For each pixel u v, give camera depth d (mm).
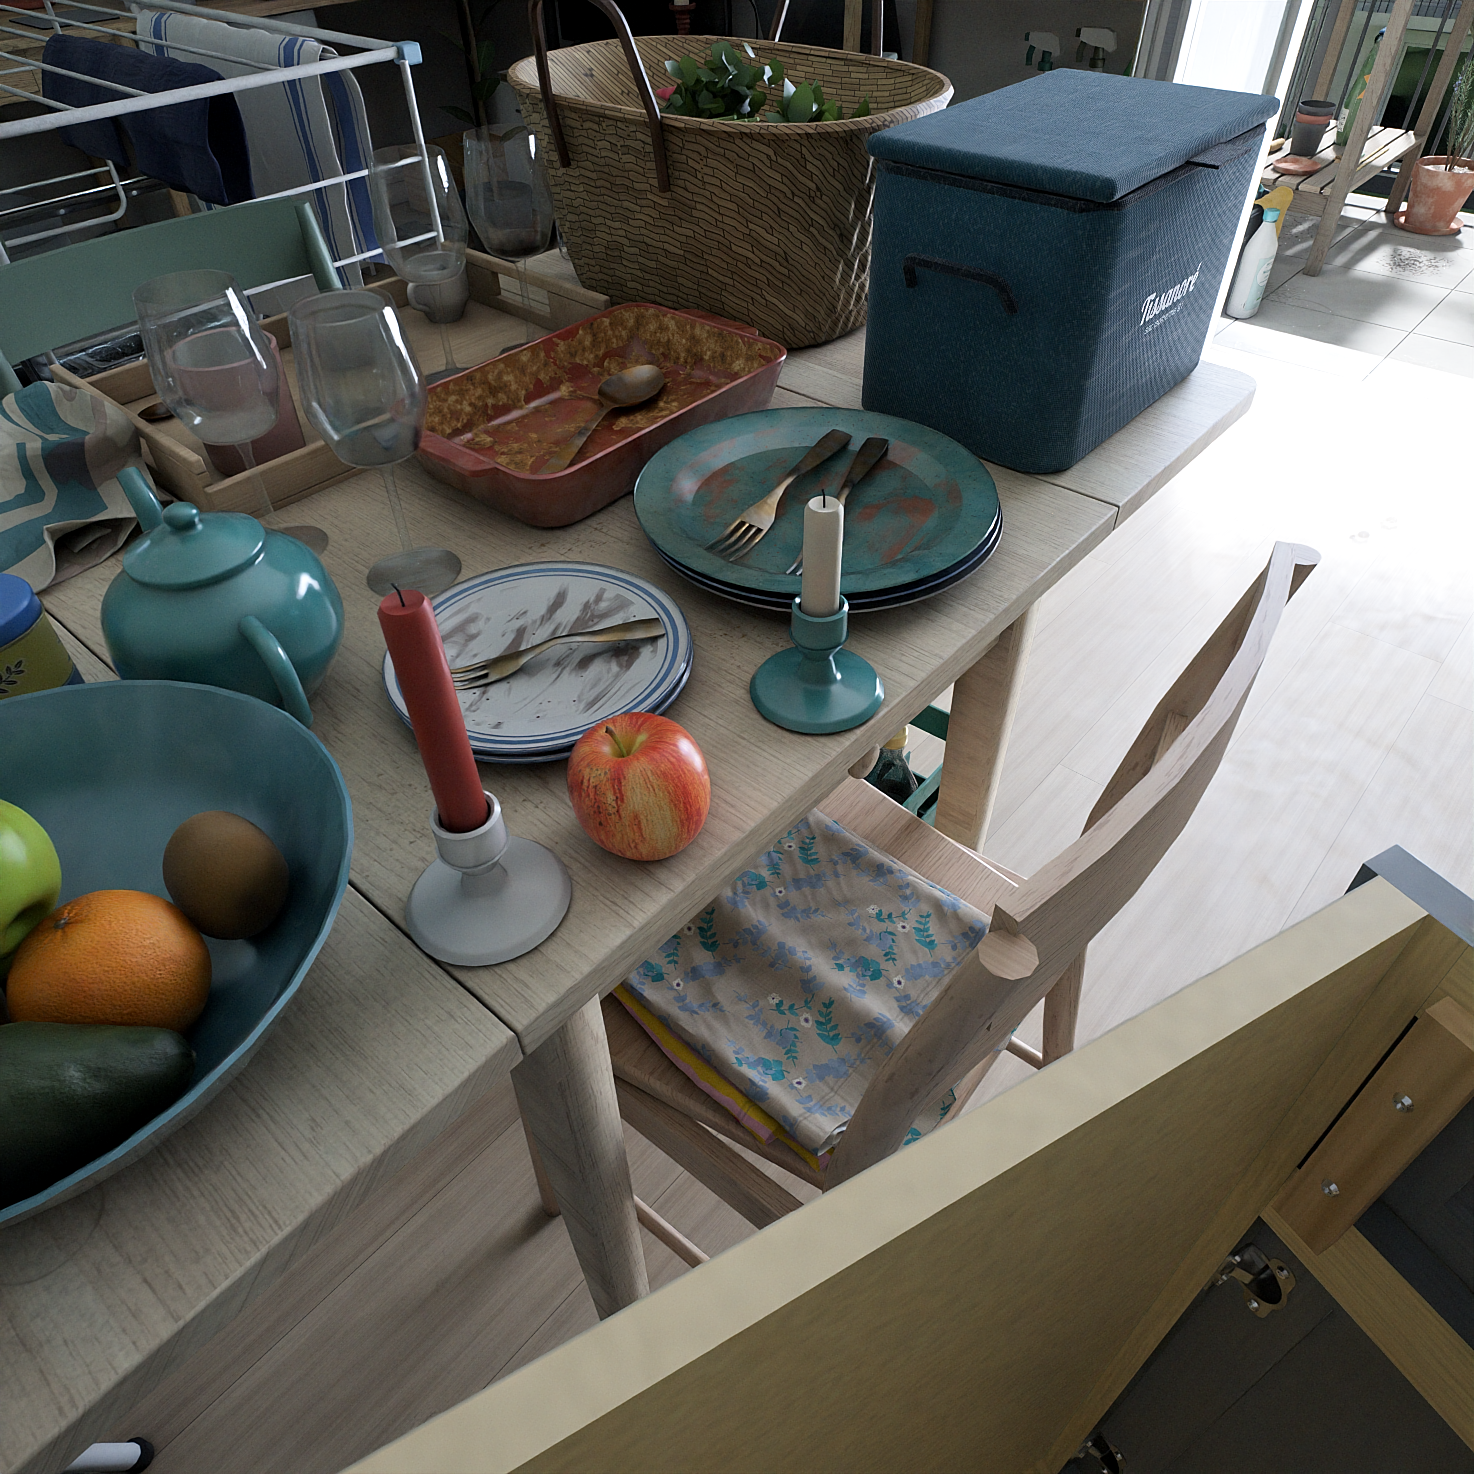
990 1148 292
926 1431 485
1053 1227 358
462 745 452
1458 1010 348
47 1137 370
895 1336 342
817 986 785
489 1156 1196
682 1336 259
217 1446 993
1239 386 948
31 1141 367
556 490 756
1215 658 664
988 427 836
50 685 592
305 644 596
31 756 542
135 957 425
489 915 511
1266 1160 466
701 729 625
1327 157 3229
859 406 934
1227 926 1408
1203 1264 538
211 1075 377
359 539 790
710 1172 757
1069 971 926
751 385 870
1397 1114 374
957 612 706
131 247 1064
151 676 570
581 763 524
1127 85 873
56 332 1043
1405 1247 424
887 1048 750
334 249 1412
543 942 514
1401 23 2705
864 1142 550
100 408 793
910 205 780
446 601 686
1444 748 1649
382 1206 1156
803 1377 317
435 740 442
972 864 911
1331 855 1494
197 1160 436
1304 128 3195
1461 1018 346
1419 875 360
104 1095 383
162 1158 437
